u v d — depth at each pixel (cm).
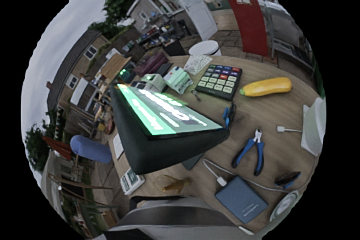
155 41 342.2
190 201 5.8
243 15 53.3
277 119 14.2
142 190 25.7
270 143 13.6
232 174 15.9
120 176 34.6
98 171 197.4
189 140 7.6
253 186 11.5
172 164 6.3
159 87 40.2
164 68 44.6
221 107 25.5
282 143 11.2
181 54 183.5
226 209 11.8
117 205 106.4
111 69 94.8
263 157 12.9
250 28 65.3
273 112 15.5
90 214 130.0
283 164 8.7
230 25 177.1
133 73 79.5
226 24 191.4
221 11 325.7
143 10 217.8
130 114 8.2
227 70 27.8
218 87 26.6
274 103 15.9
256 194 8.9
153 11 214.7
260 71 21.5
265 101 18.0
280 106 14.4
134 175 27.5
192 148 7.3
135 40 392.8
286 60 55.1
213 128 13.2
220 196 13.4
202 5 123.6
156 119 9.1
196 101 31.4
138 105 11.1
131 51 410.8
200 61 39.6
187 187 20.0
